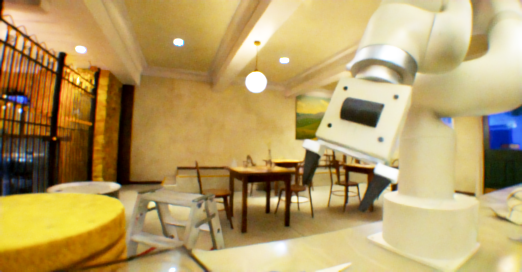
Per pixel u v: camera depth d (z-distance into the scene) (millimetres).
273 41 3953
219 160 5959
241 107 6266
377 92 233
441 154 278
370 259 275
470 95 245
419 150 292
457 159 4589
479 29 318
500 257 246
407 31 224
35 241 100
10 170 1373
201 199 1152
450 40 202
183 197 1233
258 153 6391
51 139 1910
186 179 4444
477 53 3740
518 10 247
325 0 2714
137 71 4920
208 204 1227
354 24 3244
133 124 5199
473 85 240
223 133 6037
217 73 5206
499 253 257
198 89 5837
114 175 4746
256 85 2914
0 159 1282
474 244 272
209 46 4198
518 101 215
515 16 236
